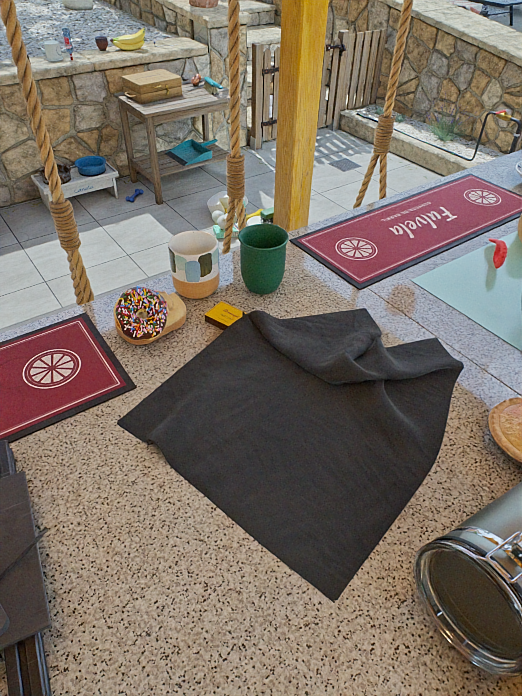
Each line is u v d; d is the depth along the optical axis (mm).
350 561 587
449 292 975
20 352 832
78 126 3103
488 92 3531
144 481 663
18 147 2978
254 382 792
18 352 831
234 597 558
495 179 1353
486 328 898
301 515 628
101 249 2799
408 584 571
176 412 727
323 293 969
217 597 557
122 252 2779
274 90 3648
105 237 2892
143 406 754
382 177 1494
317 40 2106
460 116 3768
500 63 3389
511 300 959
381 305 945
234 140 1158
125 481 662
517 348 861
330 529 615
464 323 910
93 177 3057
